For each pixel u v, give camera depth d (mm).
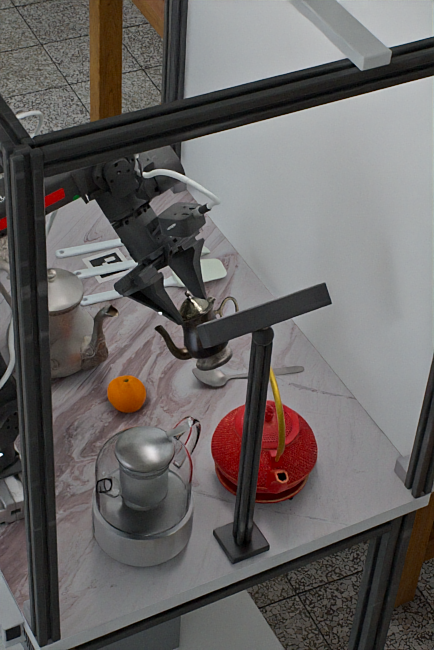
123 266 2371
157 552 1885
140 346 2243
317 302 1685
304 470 1984
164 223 1756
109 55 3765
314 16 1484
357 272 2062
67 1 4737
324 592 3010
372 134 1911
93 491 1919
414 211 1871
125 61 4486
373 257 2006
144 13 3378
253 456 1837
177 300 2328
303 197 2147
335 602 2992
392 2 1775
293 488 2024
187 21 2340
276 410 1902
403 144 1848
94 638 1868
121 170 1735
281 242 2261
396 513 2041
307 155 2096
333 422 2144
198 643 2620
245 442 1822
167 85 2416
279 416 1897
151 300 1828
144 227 1795
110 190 1750
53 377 2158
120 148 1344
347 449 2105
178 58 2388
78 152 1321
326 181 2067
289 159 2152
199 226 1761
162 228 1763
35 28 4602
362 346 2114
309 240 2170
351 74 1428
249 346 2257
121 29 3727
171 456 1831
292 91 1403
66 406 2138
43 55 4486
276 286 2326
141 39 4588
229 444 1981
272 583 3020
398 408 2069
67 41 4554
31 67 4432
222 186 2405
